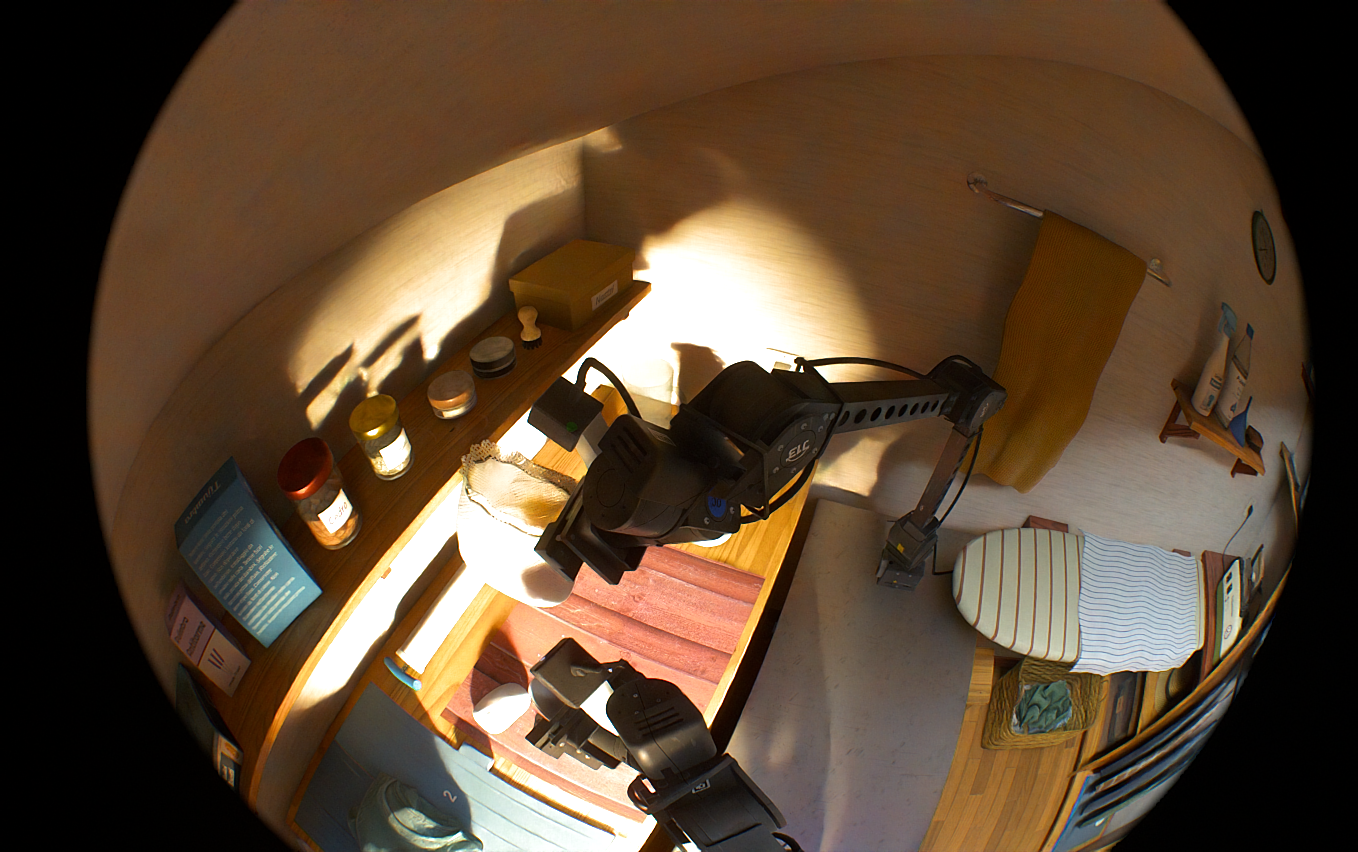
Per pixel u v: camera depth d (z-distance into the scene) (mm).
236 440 381
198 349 241
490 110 249
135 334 55
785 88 738
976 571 885
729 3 173
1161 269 549
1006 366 760
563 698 298
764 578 889
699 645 779
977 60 556
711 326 1099
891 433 1077
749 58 416
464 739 581
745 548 944
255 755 150
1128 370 726
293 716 405
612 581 413
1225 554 676
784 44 354
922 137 697
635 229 1025
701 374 1187
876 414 501
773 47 363
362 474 567
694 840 213
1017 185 665
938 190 743
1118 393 764
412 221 613
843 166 790
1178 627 580
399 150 218
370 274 569
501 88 205
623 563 405
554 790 536
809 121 762
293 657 325
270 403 439
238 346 366
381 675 637
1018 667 1236
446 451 615
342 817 301
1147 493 827
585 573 884
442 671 680
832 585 995
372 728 533
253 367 399
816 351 1036
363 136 146
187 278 94
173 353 151
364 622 648
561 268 860
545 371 757
